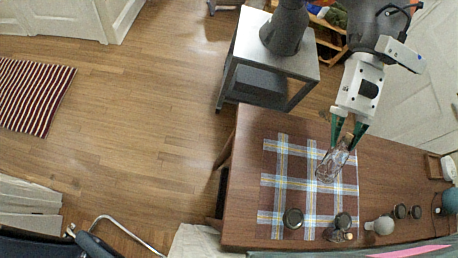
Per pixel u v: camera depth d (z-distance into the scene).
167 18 1.763
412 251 0.120
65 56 1.419
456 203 0.607
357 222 0.566
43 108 1.226
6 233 0.307
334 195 0.585
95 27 1.359
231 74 1.078
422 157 0.743
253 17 1.084
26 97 1.220
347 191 0.599
